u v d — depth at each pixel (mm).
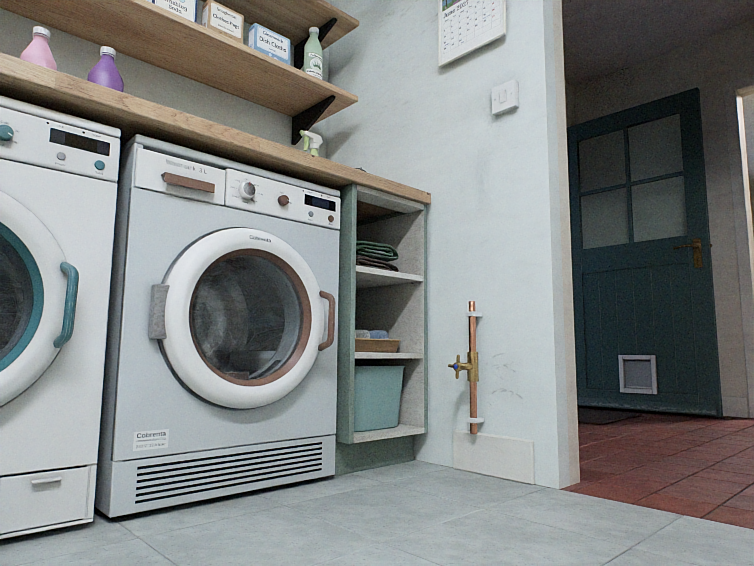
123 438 1106
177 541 992
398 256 1805
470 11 1750
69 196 1074
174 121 1198
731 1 3106
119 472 1097
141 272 1160
